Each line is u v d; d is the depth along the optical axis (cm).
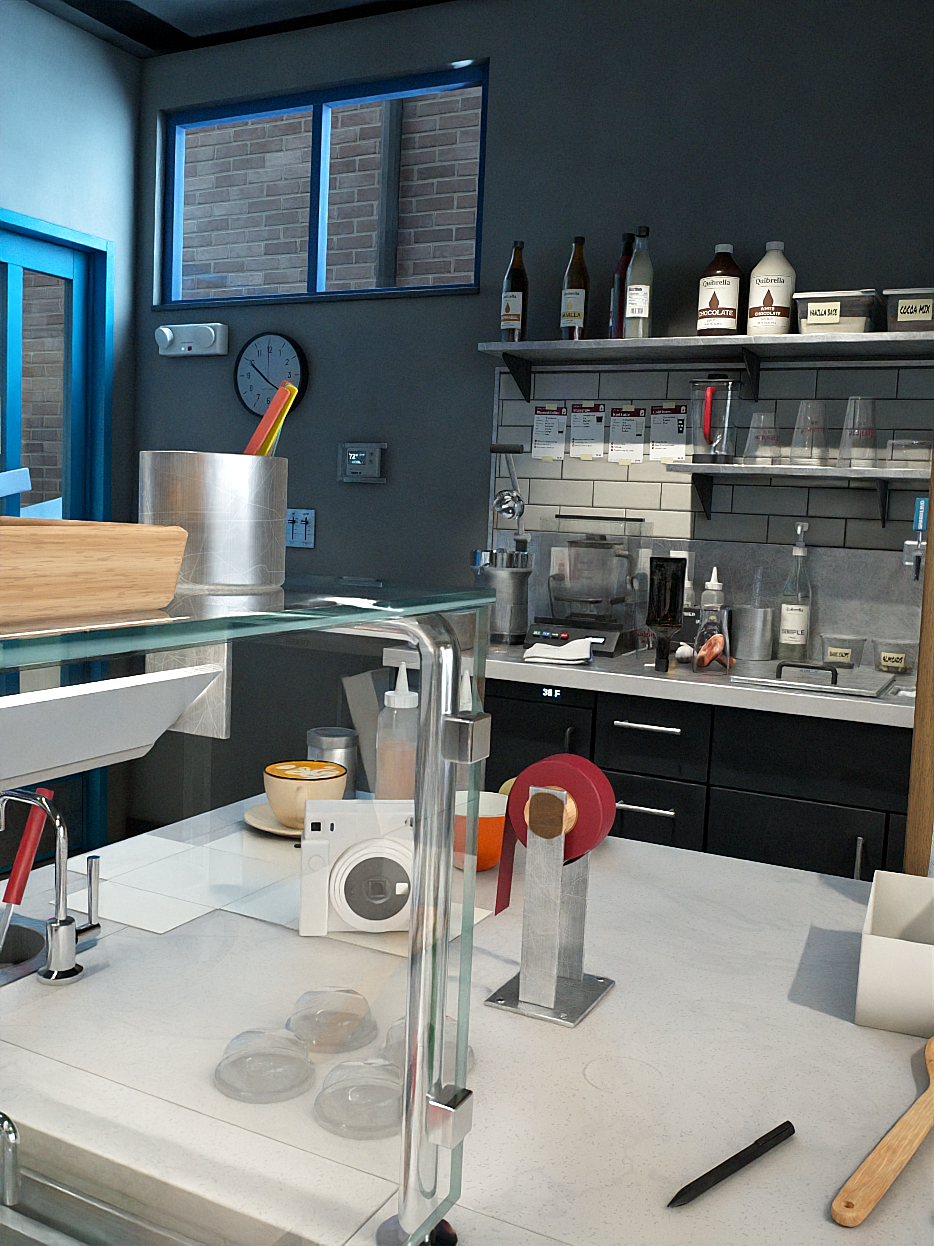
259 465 50.8
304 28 360.9
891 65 282.9
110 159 384.0
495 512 342.1
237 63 373.8
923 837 128.9
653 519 319.8
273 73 367.6
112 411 395.2
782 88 295.4
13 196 349.9
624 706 262.2
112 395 394.6
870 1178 69.3
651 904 120.2
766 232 299.9
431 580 353.8
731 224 304.0
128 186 392.5
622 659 285.3
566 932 98.9
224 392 385.5
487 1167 70.8
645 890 124.6
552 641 295.0
